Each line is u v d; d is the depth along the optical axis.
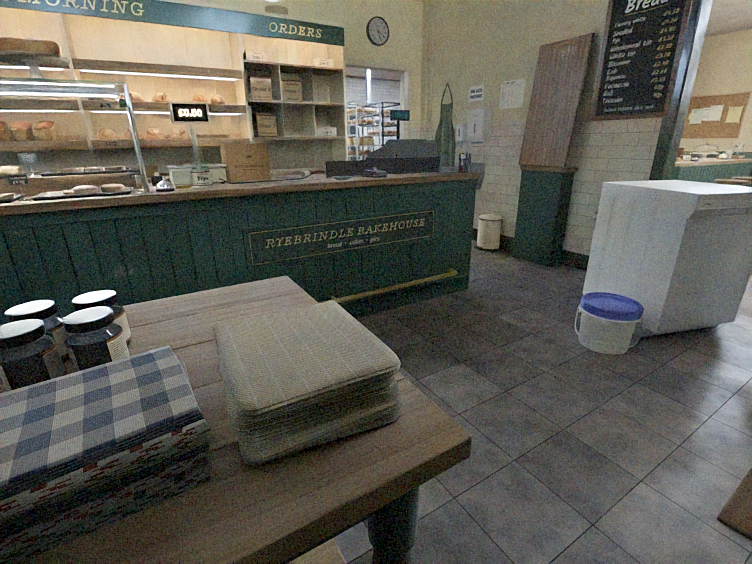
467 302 2.751
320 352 0.474
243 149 2.226
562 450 1.402
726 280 2.103
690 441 1.426
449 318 2.500
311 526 0.342
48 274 1.581
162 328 0.712
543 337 2.234
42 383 0.413
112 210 1.632
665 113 2.626
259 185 1.980
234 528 0.333
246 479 0.383
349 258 2.348
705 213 1.881
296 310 0.598
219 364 0.535
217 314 0.770
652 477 1.275
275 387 0.405
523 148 3.485
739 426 1.494
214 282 1.958
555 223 3.377
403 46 4.563
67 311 1.655
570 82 3.053
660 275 2.066
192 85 3.541
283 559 0.336
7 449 0.320
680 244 1.940
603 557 1.028
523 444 1.435
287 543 0.332
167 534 0.327
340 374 0.427
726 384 1.760
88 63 2.836
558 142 3.184
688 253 1.973
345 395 0.420
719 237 1.982
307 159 4.332
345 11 4.090
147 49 3.291
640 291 2.205
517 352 2.077
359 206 2.278
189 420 0.366
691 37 2.424
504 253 3.980
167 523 0.337
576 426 1.520
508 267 3.523
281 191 1.974
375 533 0.493
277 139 4.026
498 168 4.027
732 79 6.058
